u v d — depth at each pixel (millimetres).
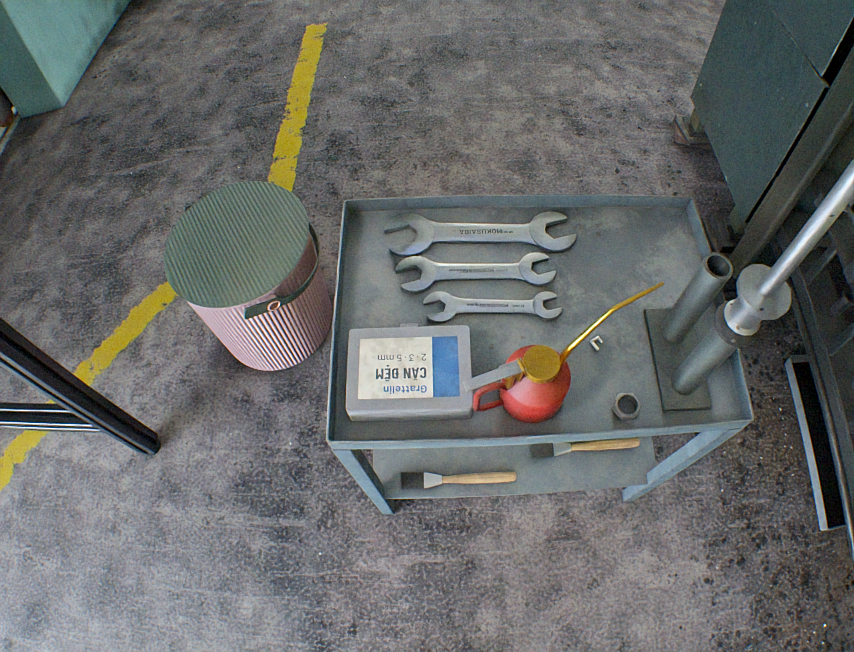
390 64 1825
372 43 1891
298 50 1887
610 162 1600
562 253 802
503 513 1148
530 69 1807
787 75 1016
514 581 1081
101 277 1434
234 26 2000
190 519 1134
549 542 1117
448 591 1073
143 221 1524
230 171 1602
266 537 1121
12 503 1125
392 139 1645
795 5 932
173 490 1163
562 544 1115
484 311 754
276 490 1170
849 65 789
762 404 1246
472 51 1857
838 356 992
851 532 898
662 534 1116
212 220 1094
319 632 1030
